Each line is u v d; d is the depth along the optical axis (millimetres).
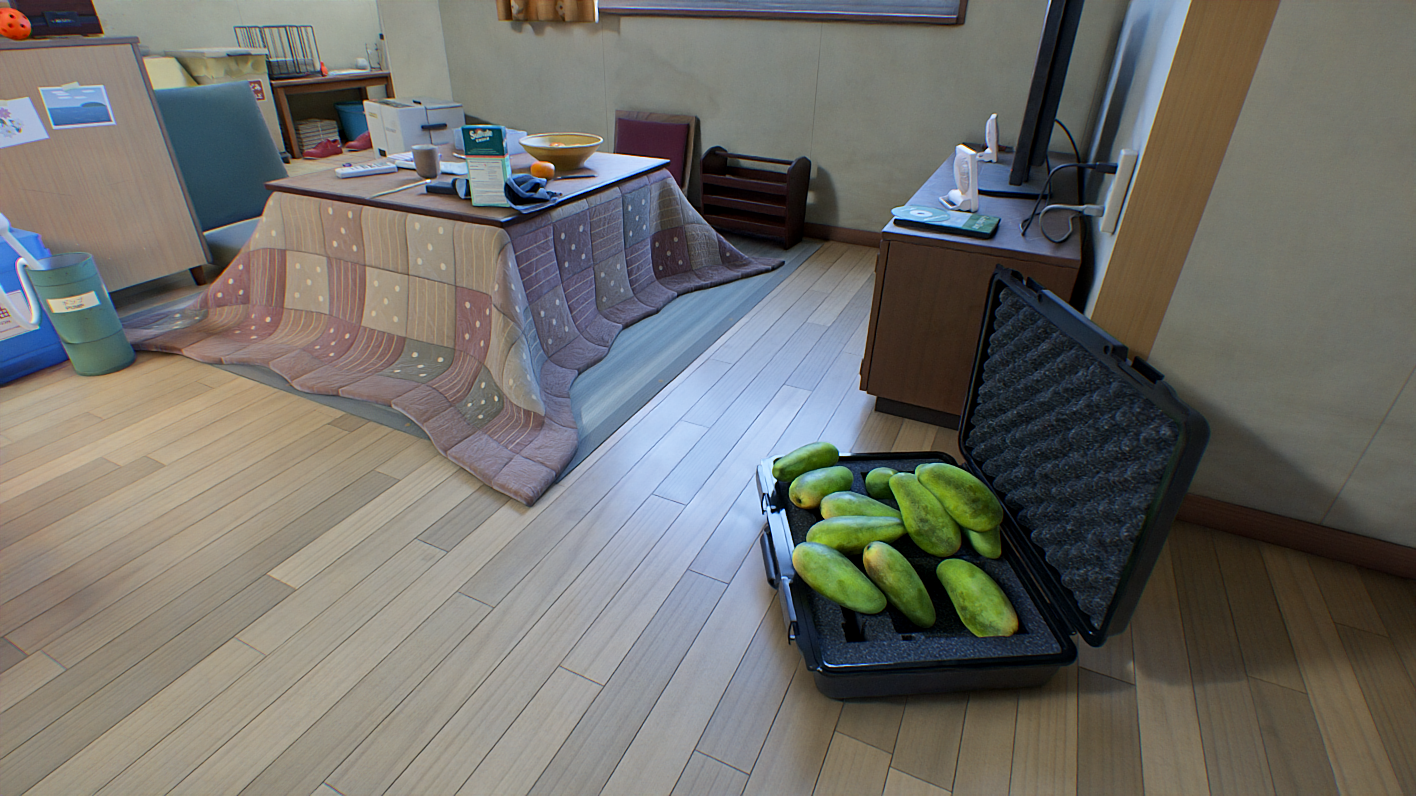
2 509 1171
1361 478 1068
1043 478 978
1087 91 2097
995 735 848
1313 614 1029
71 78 1688
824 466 1163
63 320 1521
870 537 973
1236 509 1169
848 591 911
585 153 1892
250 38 3806
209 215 2247
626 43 2668
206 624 968
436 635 965
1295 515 1137
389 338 1661
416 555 1104
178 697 863
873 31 2278
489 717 855
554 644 957
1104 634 831
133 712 841
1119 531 819
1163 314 1088
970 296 1310
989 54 2165
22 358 1579
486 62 2981
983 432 1166
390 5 3079
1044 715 873
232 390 1556
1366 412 1024
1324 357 1016
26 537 1111
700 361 1737
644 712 867
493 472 1273
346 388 1531
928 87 2285
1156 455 747
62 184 1725
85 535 1120
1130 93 1357
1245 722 866
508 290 1461
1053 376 944
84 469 1279
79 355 1567
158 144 1904
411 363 1631
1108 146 1545
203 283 2132
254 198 2371
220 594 1018
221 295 1815
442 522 1176
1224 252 1012
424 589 1040
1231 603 1048
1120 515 824
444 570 1077
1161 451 745
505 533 1156
